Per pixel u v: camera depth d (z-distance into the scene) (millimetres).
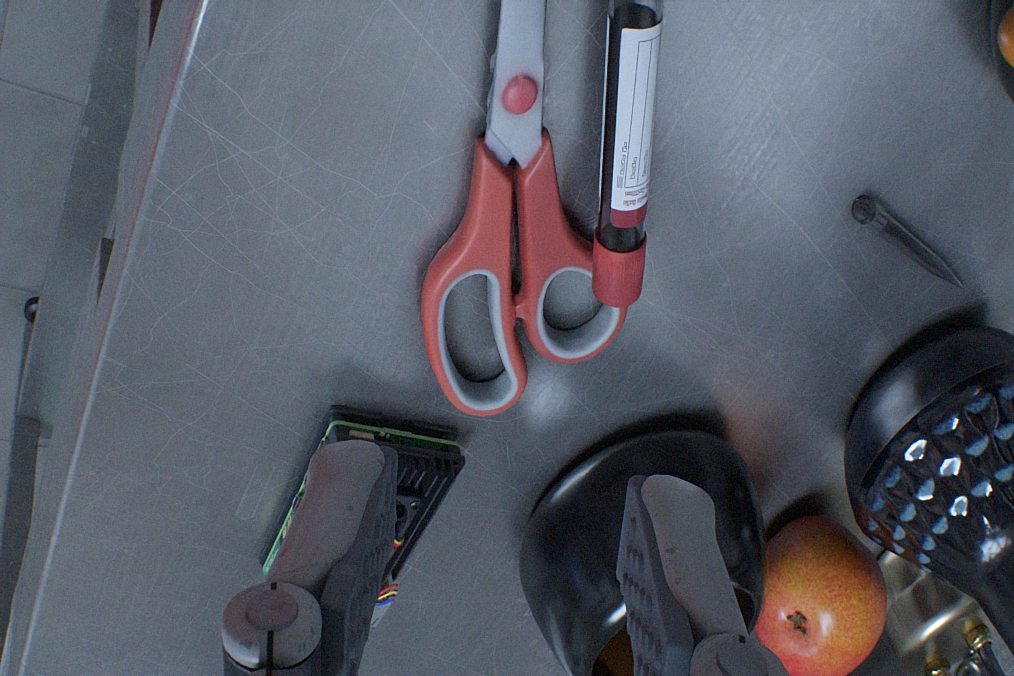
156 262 277
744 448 430
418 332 325
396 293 311
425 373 339
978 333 393
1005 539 367
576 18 262
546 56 268
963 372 378
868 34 294
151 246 273
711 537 129
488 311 328
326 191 277
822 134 316
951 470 376
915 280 384
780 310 372
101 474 327
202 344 302
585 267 311
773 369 396
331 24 244
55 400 1217
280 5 237
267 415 331
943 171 345
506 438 376
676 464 376
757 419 417
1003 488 368
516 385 339
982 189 358
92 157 1011
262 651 100
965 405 373
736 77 291
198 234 274
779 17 280
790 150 317
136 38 940
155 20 542
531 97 262
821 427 437
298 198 276
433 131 274
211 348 304
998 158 349
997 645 584
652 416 394
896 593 526
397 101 264
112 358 295
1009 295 411
